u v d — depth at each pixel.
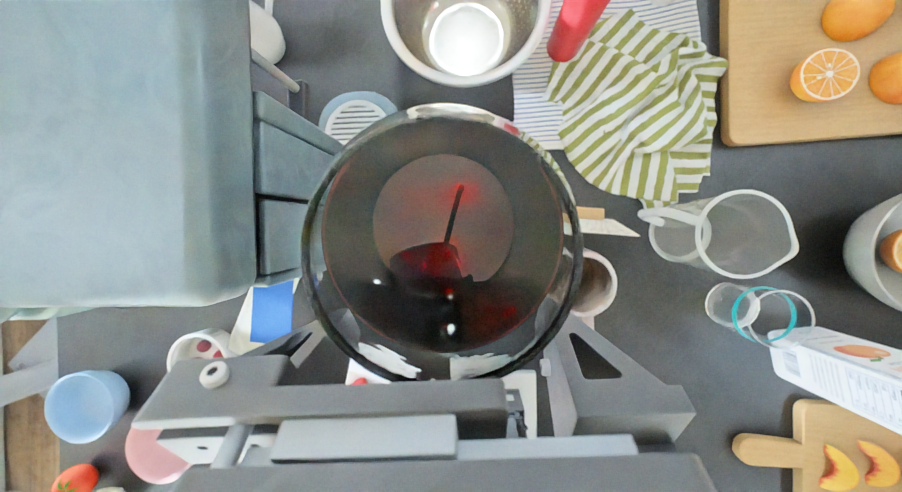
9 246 0.167
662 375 0.582
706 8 0.557
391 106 0.573
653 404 0.097
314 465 0.070
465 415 0.078
